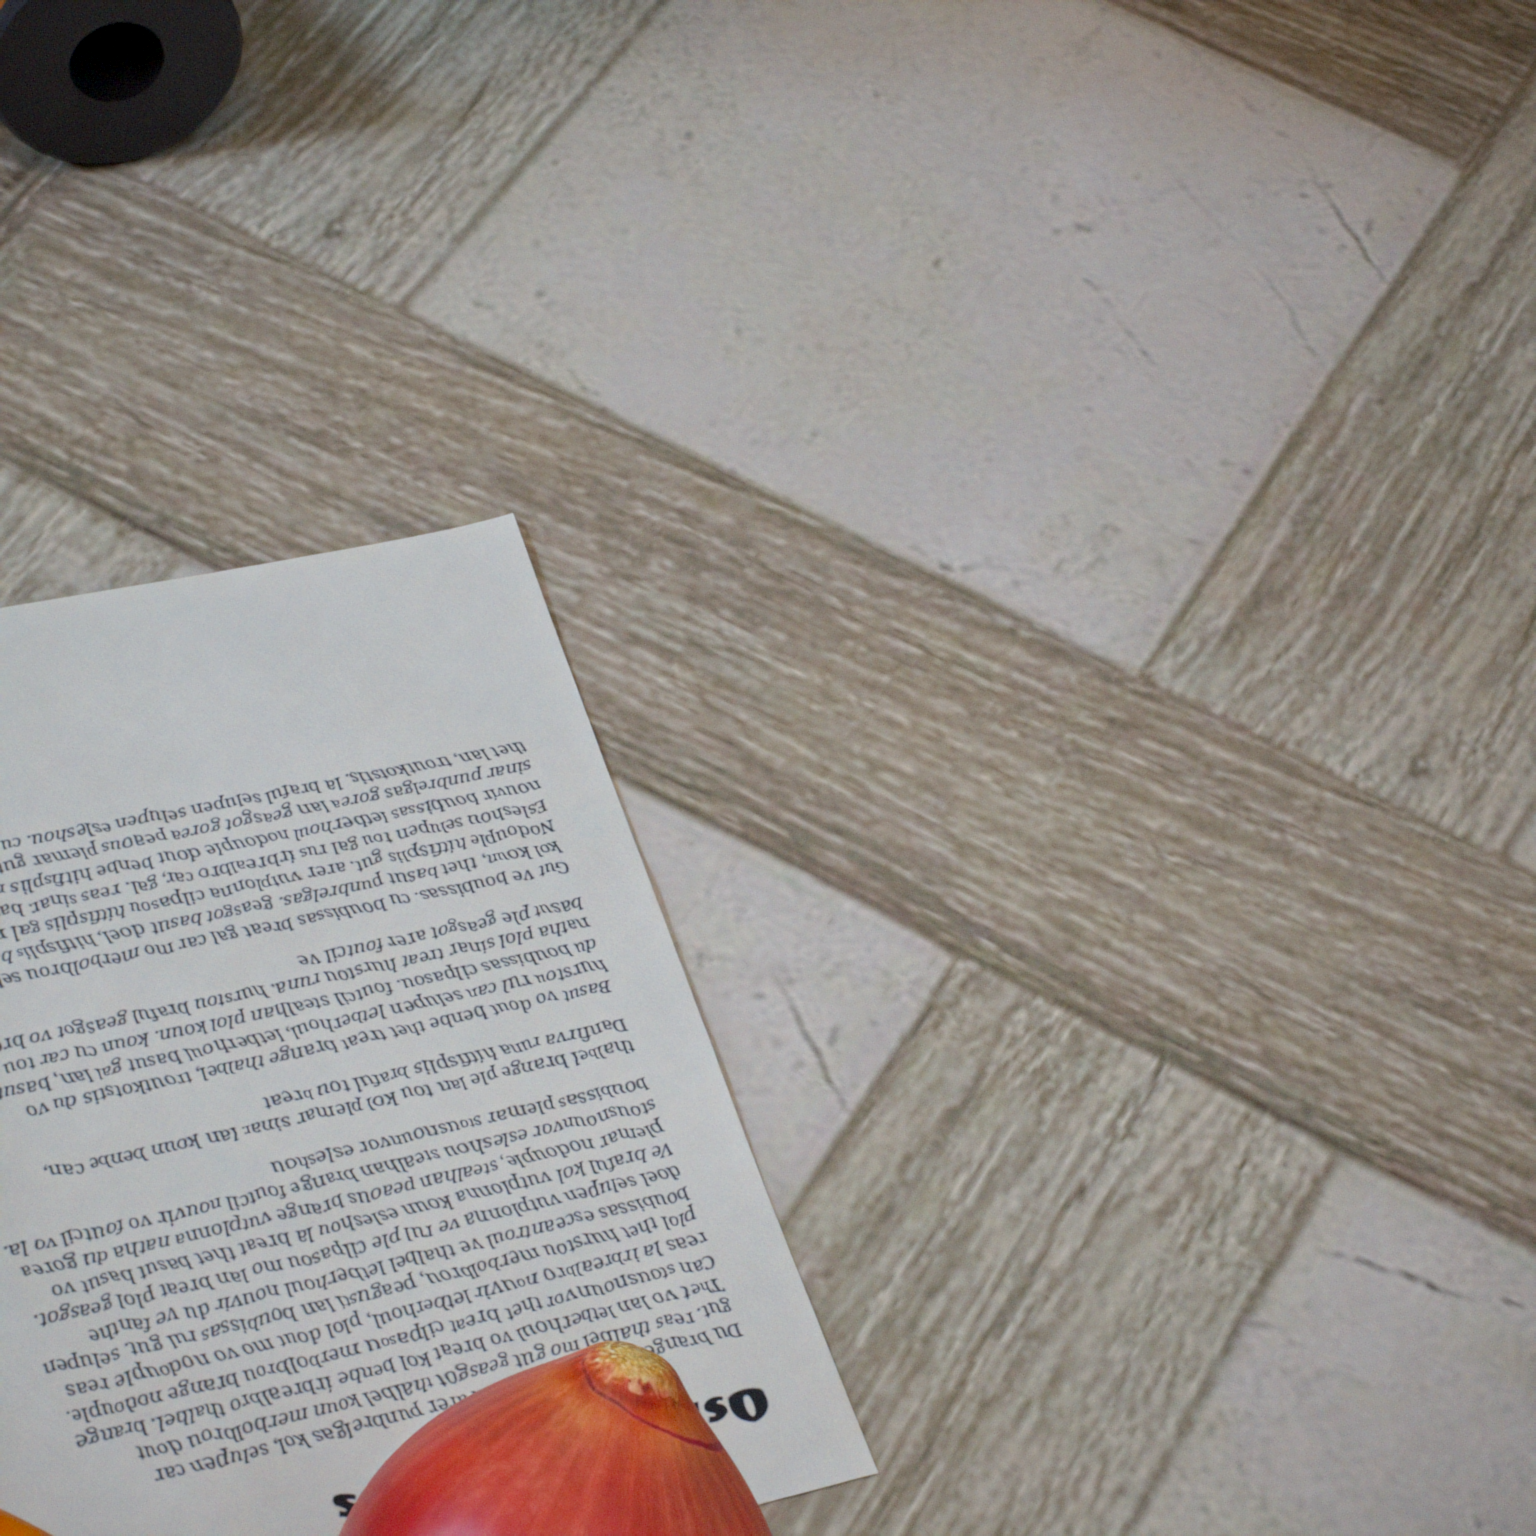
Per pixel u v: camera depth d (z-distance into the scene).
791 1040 0.765
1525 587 0.848
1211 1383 0.735
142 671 0.795
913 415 0.855
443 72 0.895
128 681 0.793
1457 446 0.868
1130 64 0.921
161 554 0.812
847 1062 0.764
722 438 0.846
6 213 0.857
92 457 0.823
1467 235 0.904
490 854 0.780
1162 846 0.800
